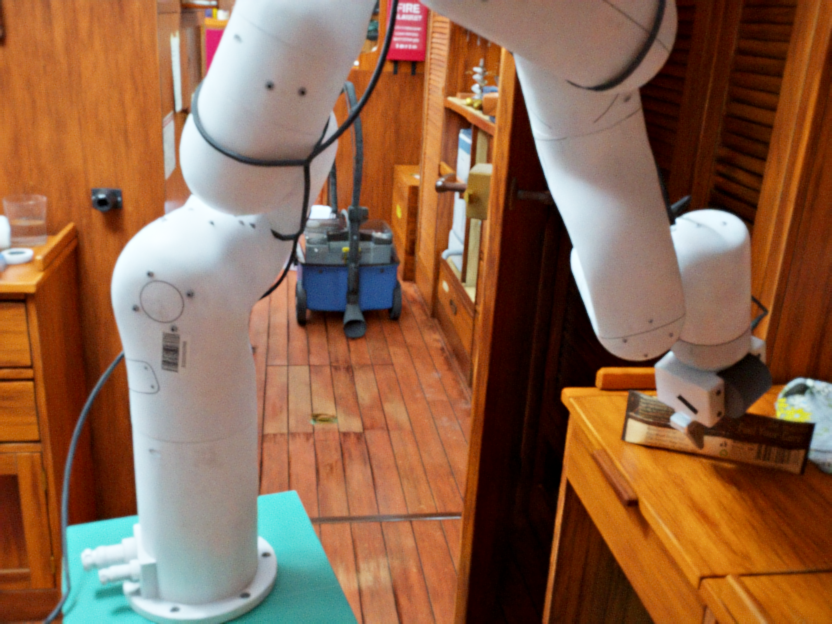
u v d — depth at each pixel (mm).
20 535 1599
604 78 525
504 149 979
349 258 3165
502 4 476
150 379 596
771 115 1068
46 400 1516
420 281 3742
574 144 623
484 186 1028
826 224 1032
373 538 1989
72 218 1702
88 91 1625
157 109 1655
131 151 1675
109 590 683
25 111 1620
